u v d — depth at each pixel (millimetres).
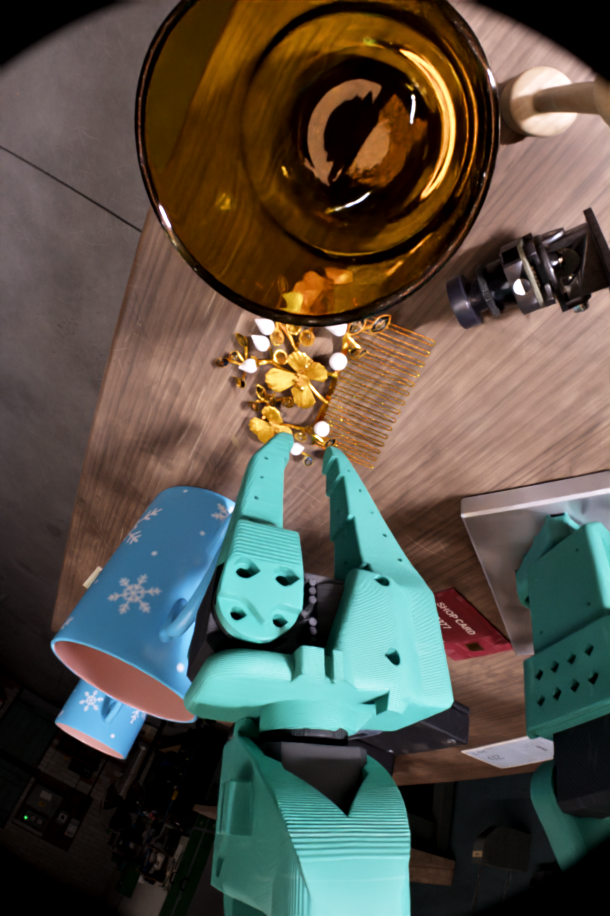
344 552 143
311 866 62
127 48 843
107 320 1365
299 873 62
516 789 1663
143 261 198
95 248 1209
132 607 223
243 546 104
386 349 192
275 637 94
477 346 179
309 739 96
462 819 1789
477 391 191
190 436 264
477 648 317
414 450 222
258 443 251
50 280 1326
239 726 112
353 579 111
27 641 4380
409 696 96
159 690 276
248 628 93
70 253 1242
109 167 1044
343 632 98
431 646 112
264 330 194
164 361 233
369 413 216
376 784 83
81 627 216
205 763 3977
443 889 1596
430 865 1665
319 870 62
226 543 120
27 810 5449
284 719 95
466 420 202
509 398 189
